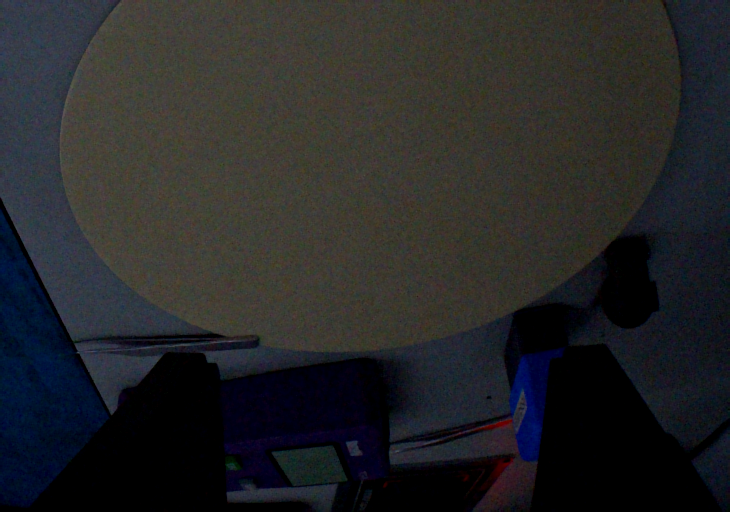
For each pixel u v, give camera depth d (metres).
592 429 0.052
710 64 0.193
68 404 2.594
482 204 0.264
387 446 0.371
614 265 0.267
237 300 0.339
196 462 0.079
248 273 0.321
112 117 0.262
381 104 0.236
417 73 0.224
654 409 0.390
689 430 0.414
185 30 0.228
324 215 0.284
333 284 0.318
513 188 0.254
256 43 0.227
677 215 0.250
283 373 0.388
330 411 0.356
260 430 0.369
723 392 0.365
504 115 0.229
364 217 0.281
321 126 0.249
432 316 0.327
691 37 0.188
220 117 0.254
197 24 0.226
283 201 0.281
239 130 0.257
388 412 0.420
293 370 0.387
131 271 0.333
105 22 0.232
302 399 0.370
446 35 0.210
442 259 0.293
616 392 0.055
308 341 0.359
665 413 0.394
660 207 0.249
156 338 0.383
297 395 0.373
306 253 0.304
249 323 0.353
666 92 0.204
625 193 0.244
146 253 0.321
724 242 0.257
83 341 0.395
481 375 0.372
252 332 0.359
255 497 0.578
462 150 0.245
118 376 0.424
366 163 0.258
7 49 0.250
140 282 0.339
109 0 0.228
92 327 0.384
